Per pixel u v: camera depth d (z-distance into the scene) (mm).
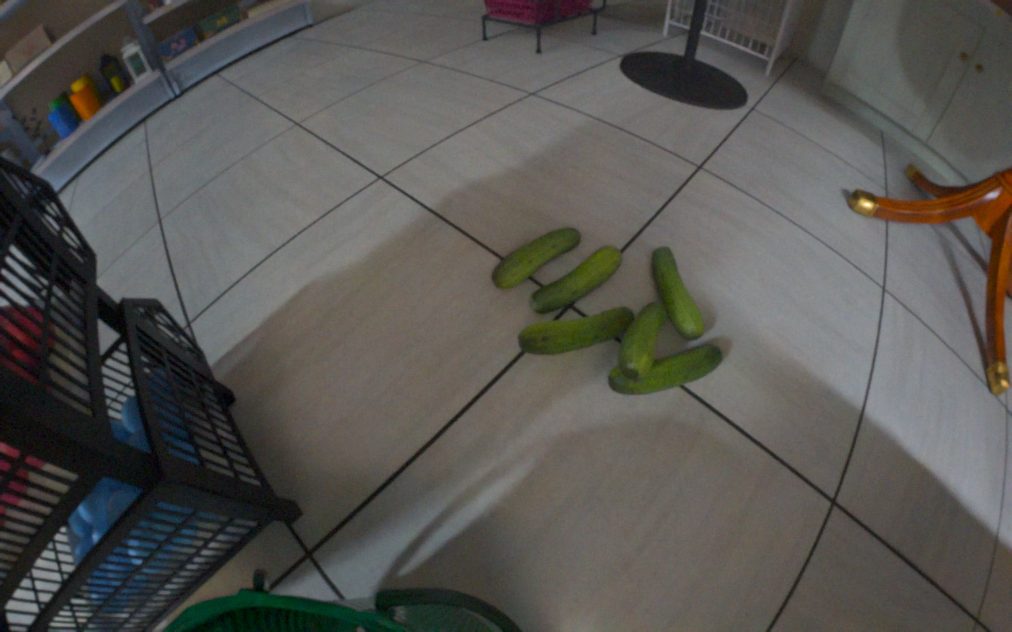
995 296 409
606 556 370
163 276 649
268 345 543
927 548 280
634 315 550
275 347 540
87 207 918
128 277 660
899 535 309
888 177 788
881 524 327
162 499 204
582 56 1134
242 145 937
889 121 935
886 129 966
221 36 1388
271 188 782
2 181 126
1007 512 244
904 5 583
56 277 204
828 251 613
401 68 1136
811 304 545
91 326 211
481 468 437
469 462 442
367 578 360
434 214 688
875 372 461
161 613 243
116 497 252
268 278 622
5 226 139
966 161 701
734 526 372
